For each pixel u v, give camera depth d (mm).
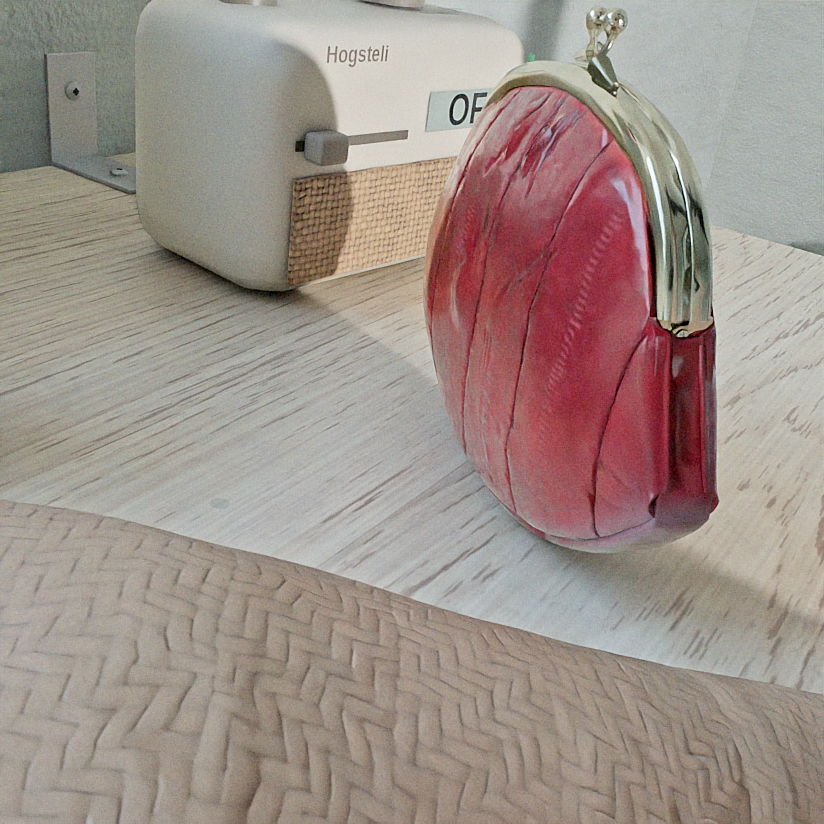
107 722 82
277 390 258
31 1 396
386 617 113
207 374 261
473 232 214
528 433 185
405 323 310
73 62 401
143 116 309
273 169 285
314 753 89
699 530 225
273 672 95
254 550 196
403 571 197
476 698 106
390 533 208
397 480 227
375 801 89
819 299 386
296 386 262
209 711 87
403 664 106
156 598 98
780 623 198
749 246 441
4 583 97
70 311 285
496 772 100
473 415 214
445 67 318
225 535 200
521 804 99
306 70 276
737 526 228
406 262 361
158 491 210
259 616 102
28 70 406
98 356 262
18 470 210
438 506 219
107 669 87
